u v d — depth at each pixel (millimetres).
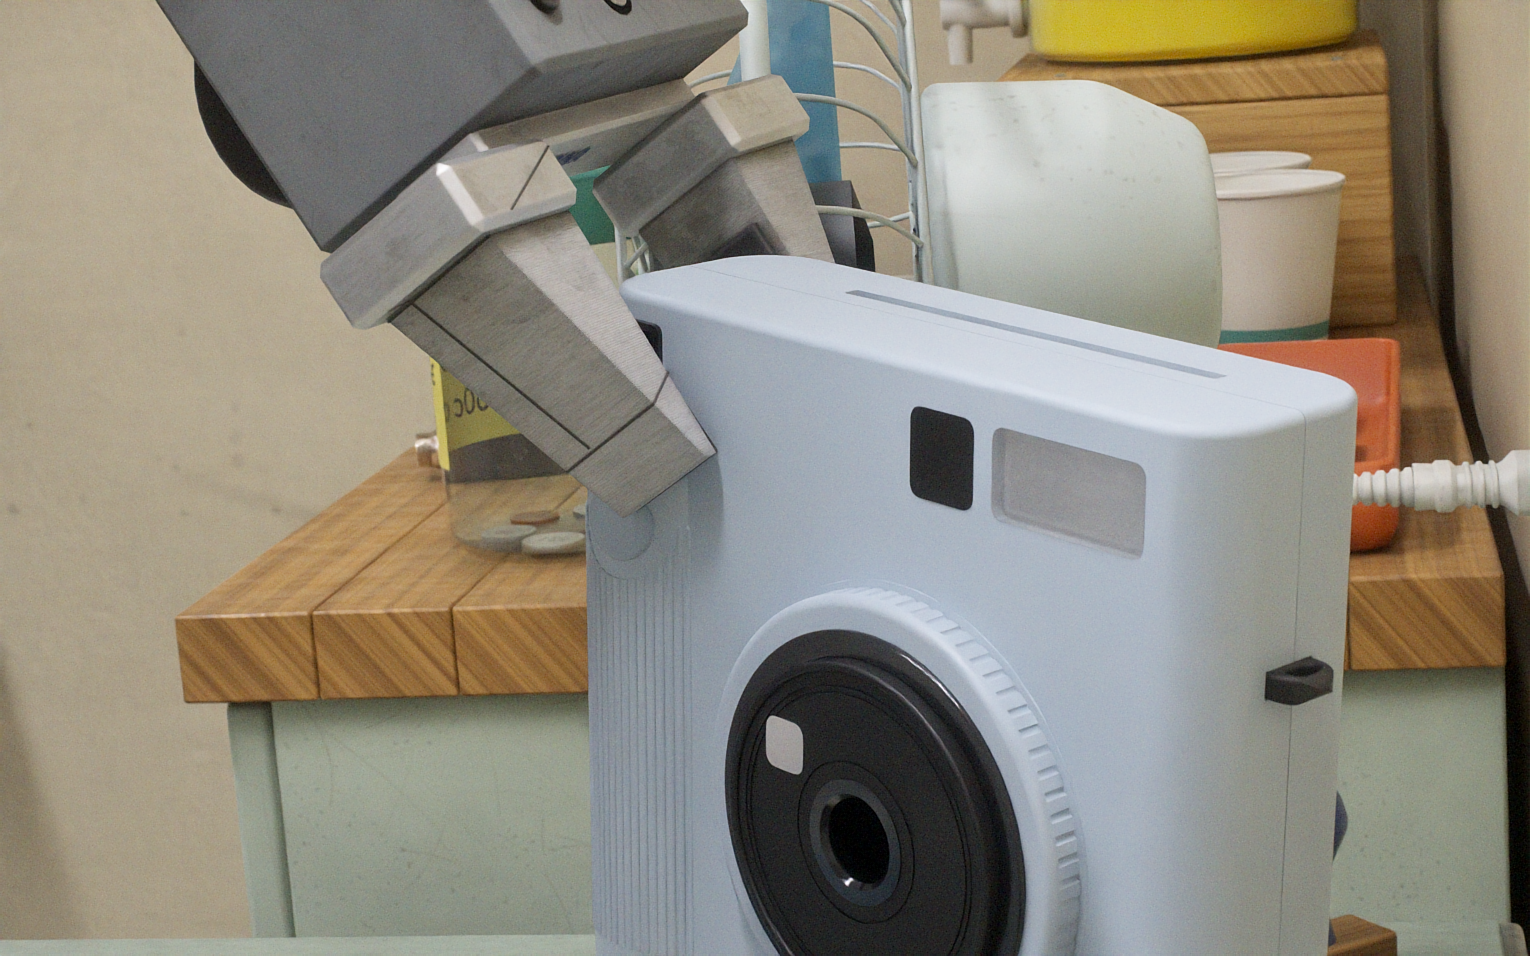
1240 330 1435
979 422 437
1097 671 429
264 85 487
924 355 448
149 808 2154
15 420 2111
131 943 1106
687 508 488
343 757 1168
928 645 444
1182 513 413
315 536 1280
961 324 466
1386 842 1107
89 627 2133
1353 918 990
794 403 465
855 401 455
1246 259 1422
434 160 478
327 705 1165
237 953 1088
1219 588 416
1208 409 419
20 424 2111
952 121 678
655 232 538
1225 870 428
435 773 1163
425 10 472
